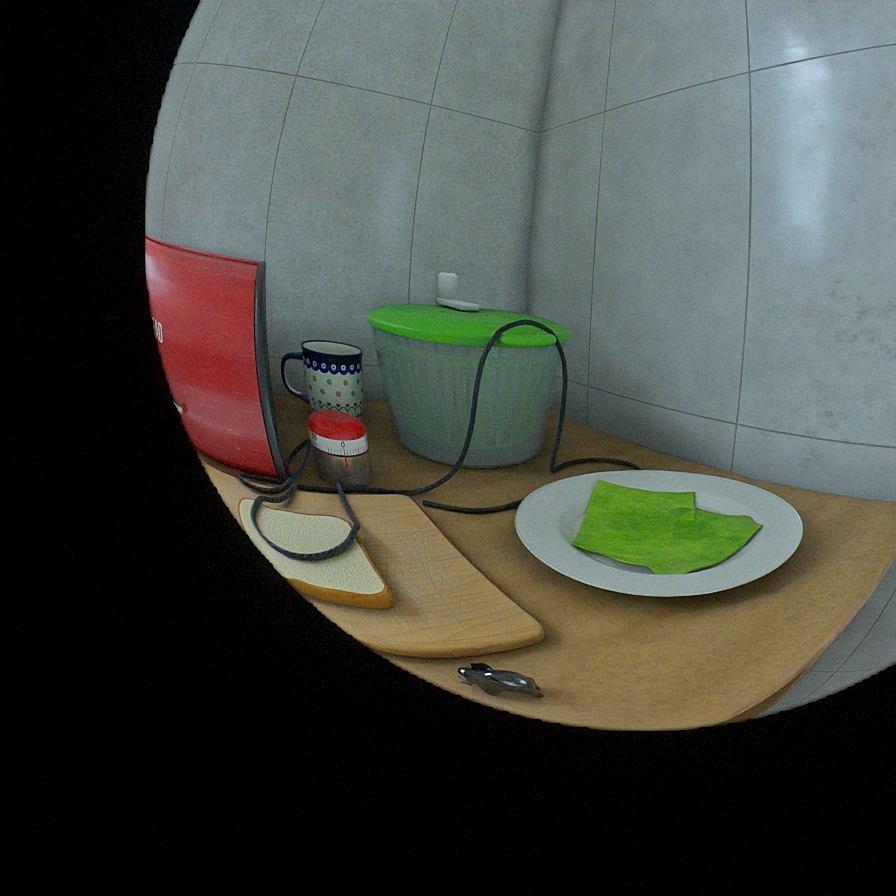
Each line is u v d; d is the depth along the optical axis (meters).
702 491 0.378
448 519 0.289
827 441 0.414
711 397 0.520
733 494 0.366
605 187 0.684
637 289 0.619
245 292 0.294
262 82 0.443
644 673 0.133
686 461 0.496
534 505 0.320
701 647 0.159
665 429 0.558
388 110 0.615
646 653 0.154
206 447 0.158
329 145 0.544
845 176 0.442
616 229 0.658
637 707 0.095
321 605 0.085
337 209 0.557
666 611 0.202
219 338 0.234
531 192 0.809
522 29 0.793
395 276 0.624
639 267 0.621
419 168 0.657
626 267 0.637
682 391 0.549
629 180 0.652
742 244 0.519
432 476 0.366
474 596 0.179
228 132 0.403
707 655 0.150
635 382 0.602
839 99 0.451
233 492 0.137
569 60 0.793
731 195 0.536
